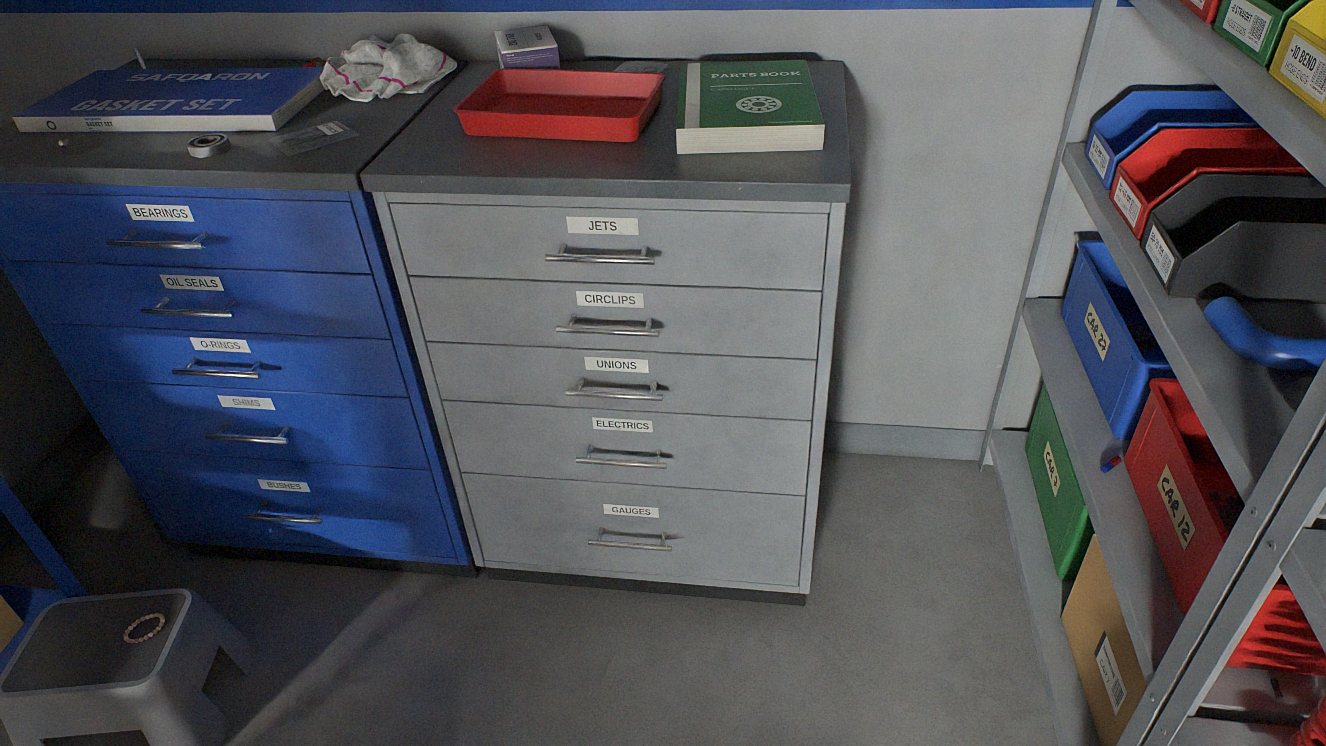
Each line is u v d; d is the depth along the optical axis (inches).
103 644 61.62
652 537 67.50
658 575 70.34
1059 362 65.16
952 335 76.65
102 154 54.25
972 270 72.39
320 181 50.98
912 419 83.19
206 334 60.55
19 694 58.72
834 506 80.96
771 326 53.55
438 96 60.29
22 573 78.65
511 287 54.43
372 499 69.31
